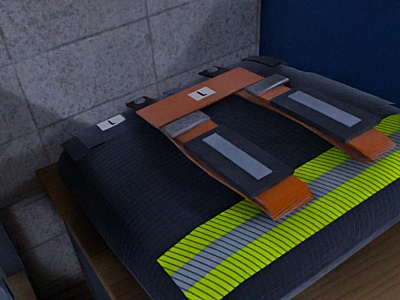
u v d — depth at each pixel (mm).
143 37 660
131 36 649
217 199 417
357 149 410
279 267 370
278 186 388
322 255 390
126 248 424
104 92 677
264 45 768
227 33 738
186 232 394
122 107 711
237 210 400
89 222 558
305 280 391
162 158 479
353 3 577
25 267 749
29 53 585
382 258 453
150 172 465
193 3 673
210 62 754
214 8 697
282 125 493
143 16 642
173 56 707
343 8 594
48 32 583
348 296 425
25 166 676
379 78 591
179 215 410
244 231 381
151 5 638
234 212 398
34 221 744
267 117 509
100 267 498
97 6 598
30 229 749
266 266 367
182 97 538
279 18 707
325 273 419
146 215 423
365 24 574
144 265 400
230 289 353
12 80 593
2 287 255
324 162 433
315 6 634
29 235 755
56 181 636
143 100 558
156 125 497
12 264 766
